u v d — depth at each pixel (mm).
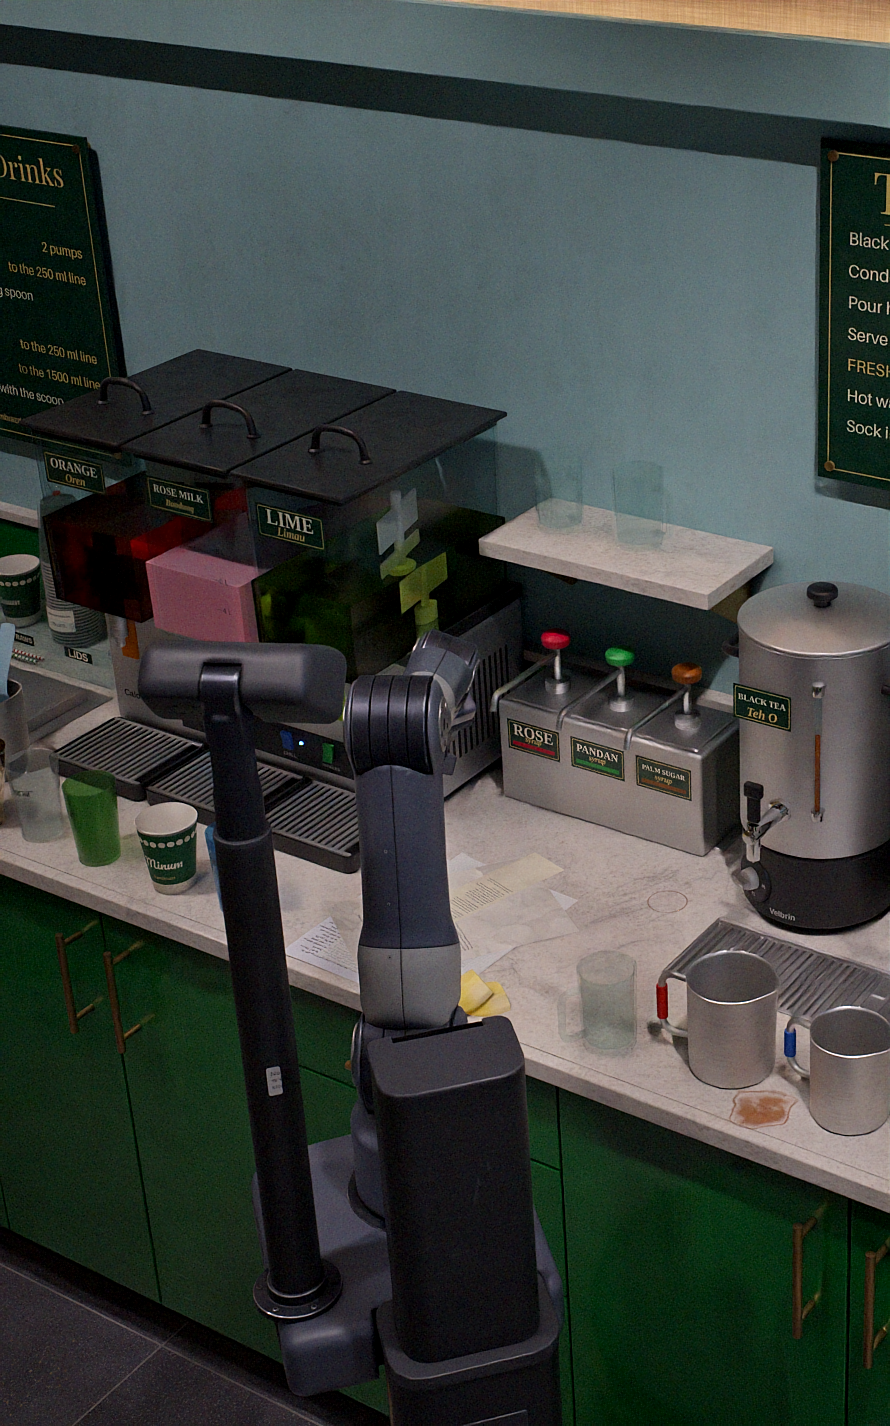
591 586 3245
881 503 2918
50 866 3097
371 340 3291
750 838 2759
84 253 3515
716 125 2833
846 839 2830
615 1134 2677
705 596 2903
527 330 3126
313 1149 2395
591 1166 2723
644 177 2922
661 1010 2661
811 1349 2636
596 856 3097
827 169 2743
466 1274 2060
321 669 1916
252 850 1949
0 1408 3334
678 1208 2667
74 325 3593
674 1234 2689
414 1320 2072
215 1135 3132
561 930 2926
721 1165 2597
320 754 3233
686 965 2886
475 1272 2063
